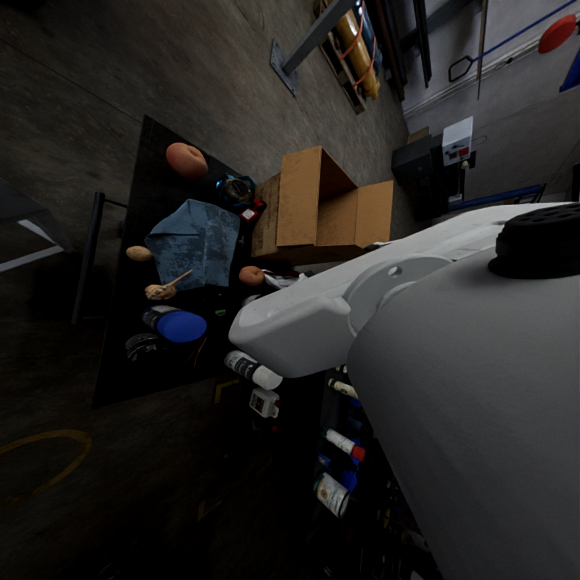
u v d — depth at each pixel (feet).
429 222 31.465
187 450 4.423
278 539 7.156
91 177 3.023
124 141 3.282
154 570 4.068
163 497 4.106
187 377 1.519
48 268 2.766
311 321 0.258
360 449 2.872
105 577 3.209
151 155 1.256
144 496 3.843
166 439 4.076
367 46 7.643
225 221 1.666
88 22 2.896
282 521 7.267
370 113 10.907
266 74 5.387
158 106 3.602
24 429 2.701
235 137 4.809
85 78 2.910
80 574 3.144
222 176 1.480
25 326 2.651
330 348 0.296
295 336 0.271
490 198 20.739
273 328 0.259
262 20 5.175
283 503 7.241
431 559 2.601
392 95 13.549
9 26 2.415
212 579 5.143
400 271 0.261
